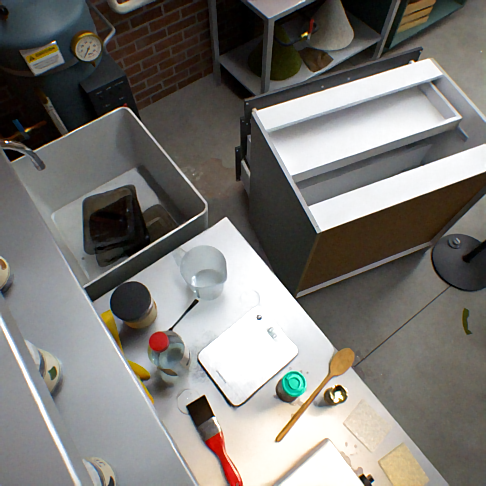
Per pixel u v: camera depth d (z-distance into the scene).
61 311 0.593
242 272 1.153
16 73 1.488
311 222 1.271
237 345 1.041
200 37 2.447
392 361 1.863
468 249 2.085
